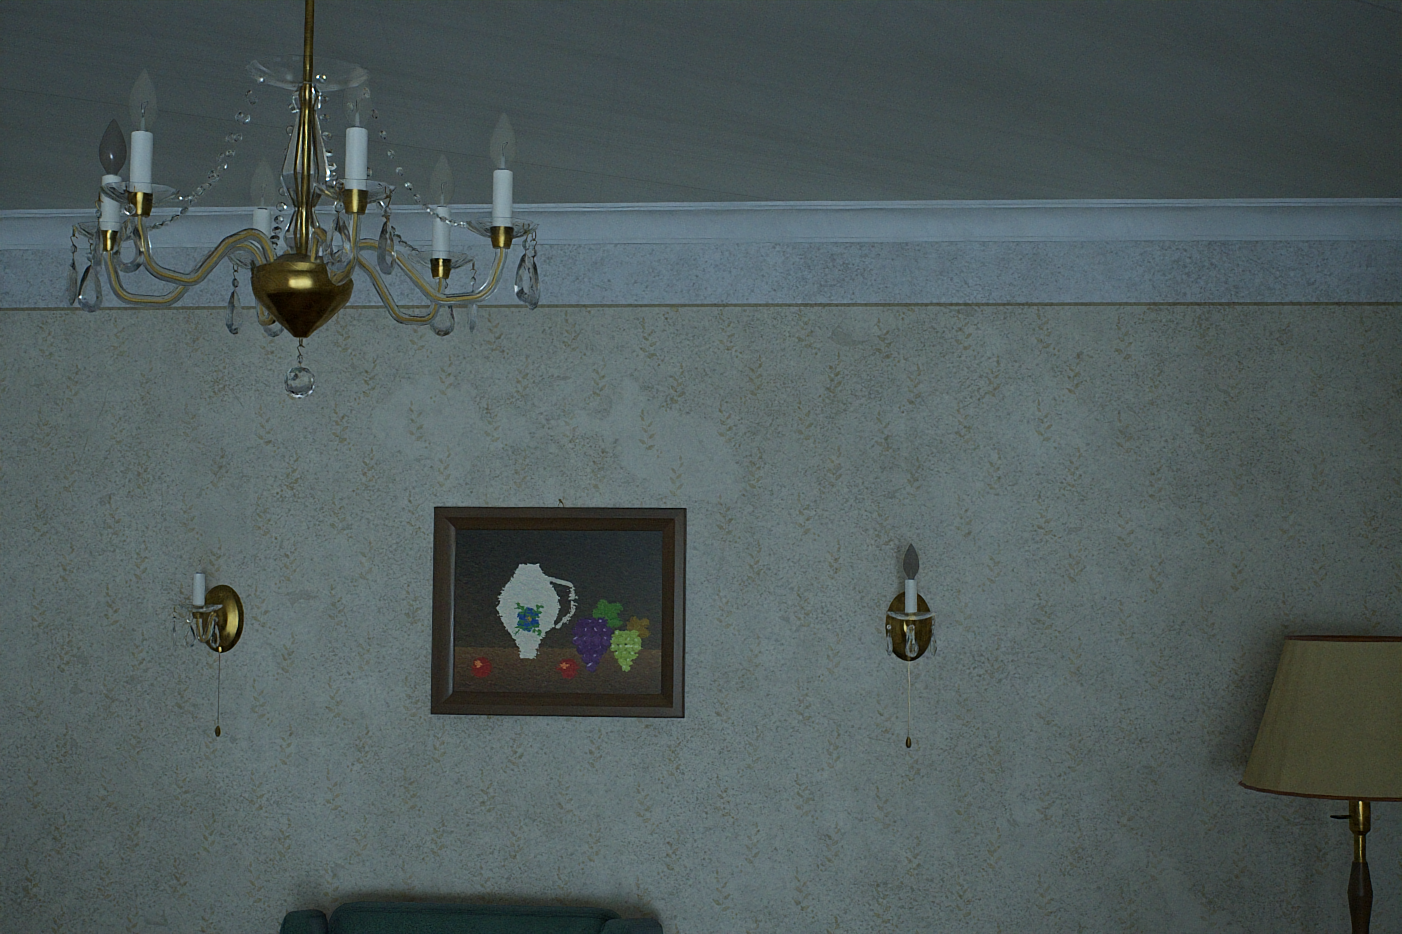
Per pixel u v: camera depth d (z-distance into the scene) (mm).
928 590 3936
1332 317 3904
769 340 3999
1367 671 3350
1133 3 2588
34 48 2845
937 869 3895
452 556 3999
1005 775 3897
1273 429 3899
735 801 3939
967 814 3898
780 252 4010
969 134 3346
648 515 3964
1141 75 2950
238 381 4090
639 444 4008
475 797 3986
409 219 4046
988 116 3217
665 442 4003
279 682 4038
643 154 3525
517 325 4047
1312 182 3701
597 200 3947
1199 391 3917
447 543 4000
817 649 3947
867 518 3957
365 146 2067
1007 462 3940
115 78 3014
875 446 3965
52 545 4101
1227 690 3871
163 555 4078
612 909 3945
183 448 4091
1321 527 3877
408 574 4030
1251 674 3869
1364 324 3898
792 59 2883
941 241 3977
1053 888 3873
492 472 4030
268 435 4077
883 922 3897
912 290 3981
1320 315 3907
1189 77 2957
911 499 3952
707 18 2679
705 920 3928
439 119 3271
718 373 4004
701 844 3939
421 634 4019
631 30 2740
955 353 3965
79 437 4112
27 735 4076
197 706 4049
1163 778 3870
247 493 4072
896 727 3922
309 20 2306
